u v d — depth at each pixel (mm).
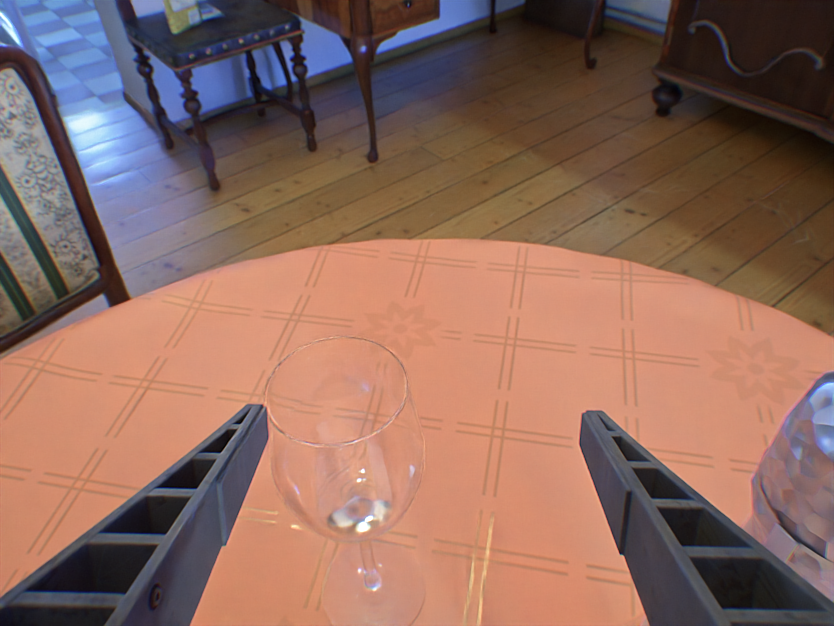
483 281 675
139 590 92
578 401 554
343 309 654
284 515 488
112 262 1074
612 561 450
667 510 116
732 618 88
